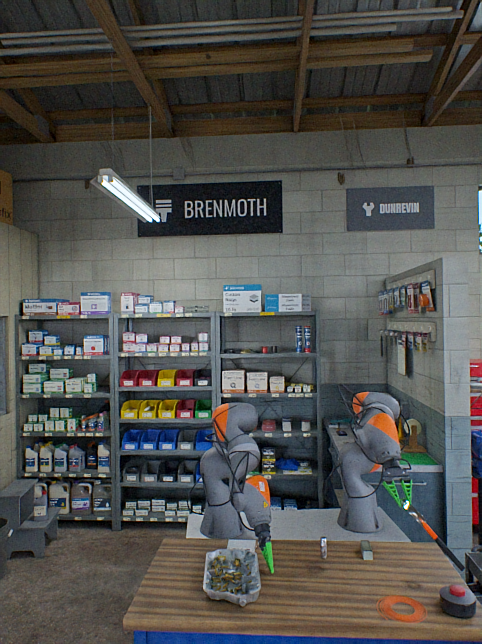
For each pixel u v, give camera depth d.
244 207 4.627
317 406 4.135
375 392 2.383
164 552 2.059
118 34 3.125
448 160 4.494
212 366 4.201
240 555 1.973
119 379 4.720
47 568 3.624
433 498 3.041
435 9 3.030
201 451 4.210
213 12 3.748
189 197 4.666
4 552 3.515
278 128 4.771
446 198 4.495
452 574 1.848
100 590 3.316
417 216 4.509
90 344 4.316
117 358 4.262
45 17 3.801
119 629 2.892
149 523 4.405
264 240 4.618
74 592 3.296
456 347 2.983
